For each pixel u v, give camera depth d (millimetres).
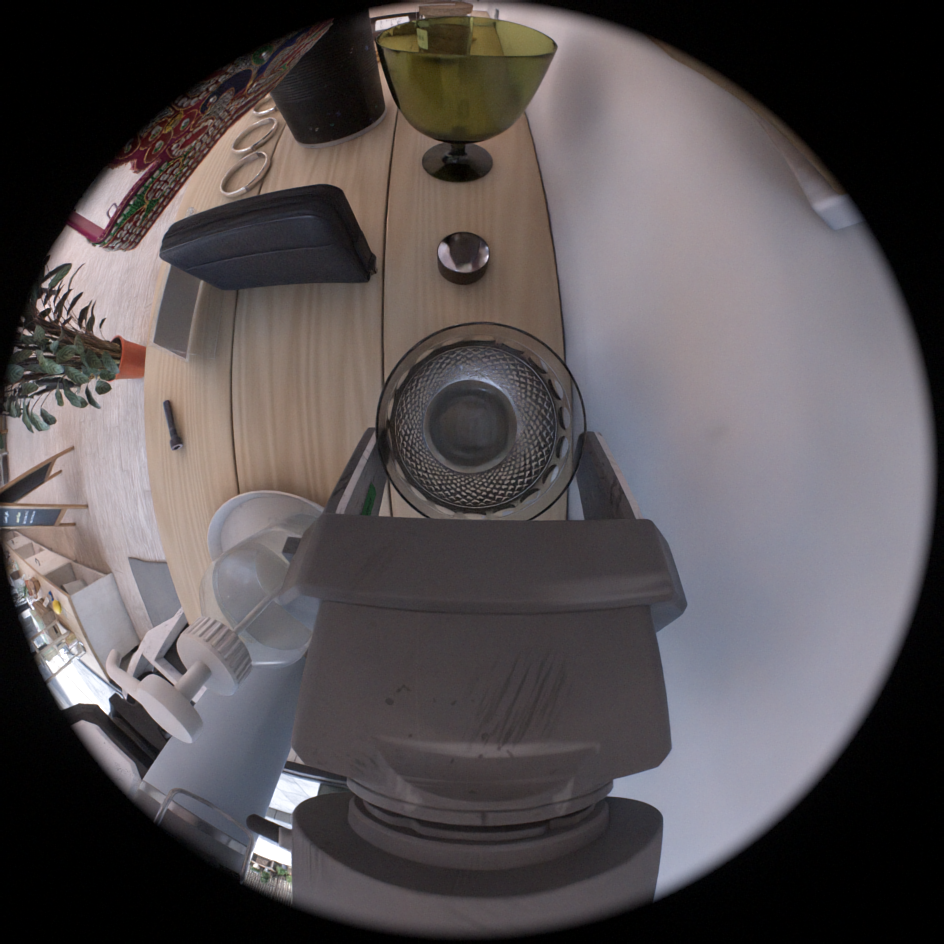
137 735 151
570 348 208
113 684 673
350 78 95
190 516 216
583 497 128
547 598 63
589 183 127
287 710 163
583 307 177
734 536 76
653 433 123
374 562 70
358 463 115
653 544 71
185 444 206
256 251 126
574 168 137
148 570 1023
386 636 60
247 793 81
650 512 128
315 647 57
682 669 91
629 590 63
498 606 63
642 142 71
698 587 92
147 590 1041
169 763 61
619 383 148
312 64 63
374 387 213
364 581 67
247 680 159
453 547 73
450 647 59
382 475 137
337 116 135
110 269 739
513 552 72
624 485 104
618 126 78
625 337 136
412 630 61
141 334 864
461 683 53
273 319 199
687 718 79
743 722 50
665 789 71
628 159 86
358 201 187
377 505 130
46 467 647
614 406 156
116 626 921
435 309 207
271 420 211
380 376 212
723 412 80
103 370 573
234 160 159
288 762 774
